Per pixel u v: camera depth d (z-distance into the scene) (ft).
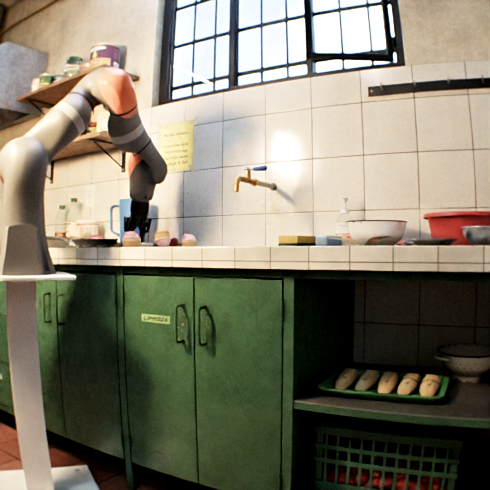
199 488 5.448
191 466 4.850
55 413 5.954
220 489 4.678
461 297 5.194
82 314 5.613
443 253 3.575
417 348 5.440
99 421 5.518
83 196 8.126
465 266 3.490
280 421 4.348
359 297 5.792
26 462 4.621
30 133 4.900
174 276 4.977
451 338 5.242
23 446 4.617
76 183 8.224
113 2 7.935
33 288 4.738
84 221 7.418
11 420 7.253
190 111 7.006
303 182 6.143
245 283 4.523
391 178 5.591
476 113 5.067
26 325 4.694
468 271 3.481
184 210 7.047
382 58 5.713
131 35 7.662
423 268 3.653
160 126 7.272
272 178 6.355
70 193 8.303
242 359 4.531
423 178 5.403
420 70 5.374
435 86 5.275
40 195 4.690
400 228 5.011
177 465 4.943
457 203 5.212
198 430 4.799
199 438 4.794
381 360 5.649
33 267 4.484
